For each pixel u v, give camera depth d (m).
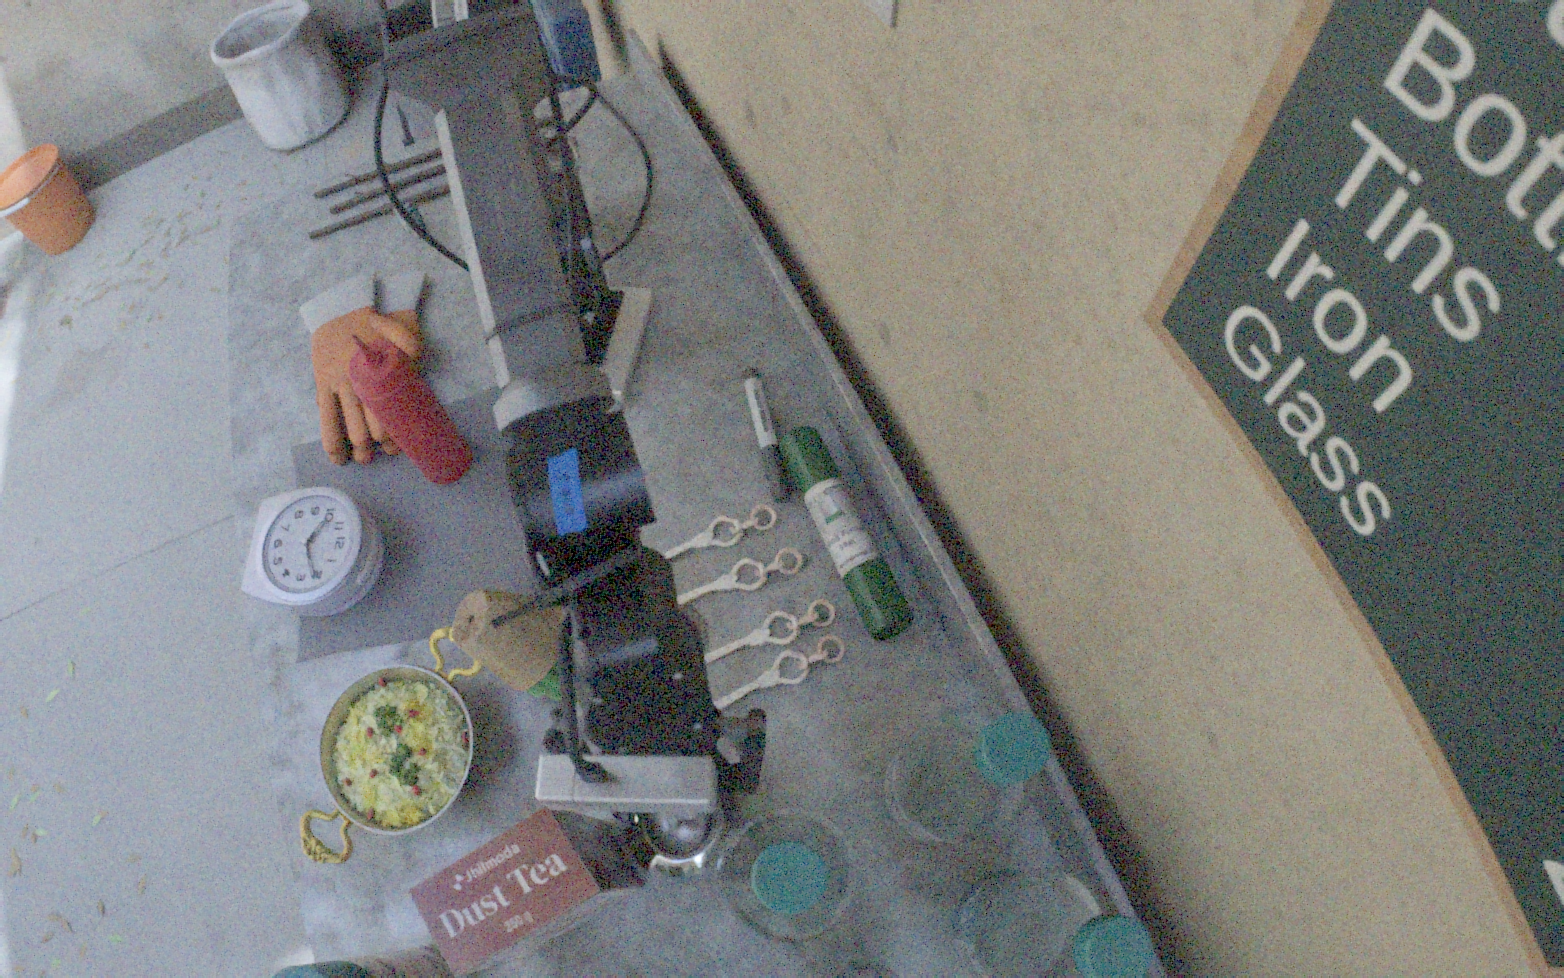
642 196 0.907
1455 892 0.236
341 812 0.561
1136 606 0.427
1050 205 0.369
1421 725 0.235
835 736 0.626
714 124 0.889
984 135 0.397
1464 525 0.198
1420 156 0.172
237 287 0.872
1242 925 0.404
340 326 0.789
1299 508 0.271
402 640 0.664
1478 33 0.140
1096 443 0.412
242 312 0.852
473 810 0.600
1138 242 0.319
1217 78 0.239
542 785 0.385
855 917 0.560
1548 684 0.178
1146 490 0.382
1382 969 0.286
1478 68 0.145
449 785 0.579
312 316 0.800
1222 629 0.355
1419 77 0.162
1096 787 0.557
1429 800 0.245
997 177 0.402
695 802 0.378
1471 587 0.201
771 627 0.669
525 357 0.355
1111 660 0.476
